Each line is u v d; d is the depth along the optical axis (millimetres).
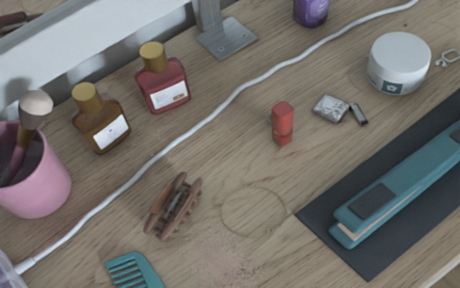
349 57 752
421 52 687
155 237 655
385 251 624
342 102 711
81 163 707
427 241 628
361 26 776
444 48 749
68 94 782
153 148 710
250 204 666
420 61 681
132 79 761
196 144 708
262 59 761
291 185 673
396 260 621
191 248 646
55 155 641
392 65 681
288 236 644
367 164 675
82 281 636
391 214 634
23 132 602
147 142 714
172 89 696
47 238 664
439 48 750
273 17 793
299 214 652
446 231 632
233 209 664
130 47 786
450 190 651
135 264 642
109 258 647
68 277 640
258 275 626
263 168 686
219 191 676
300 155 690
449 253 620
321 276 620
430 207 644
